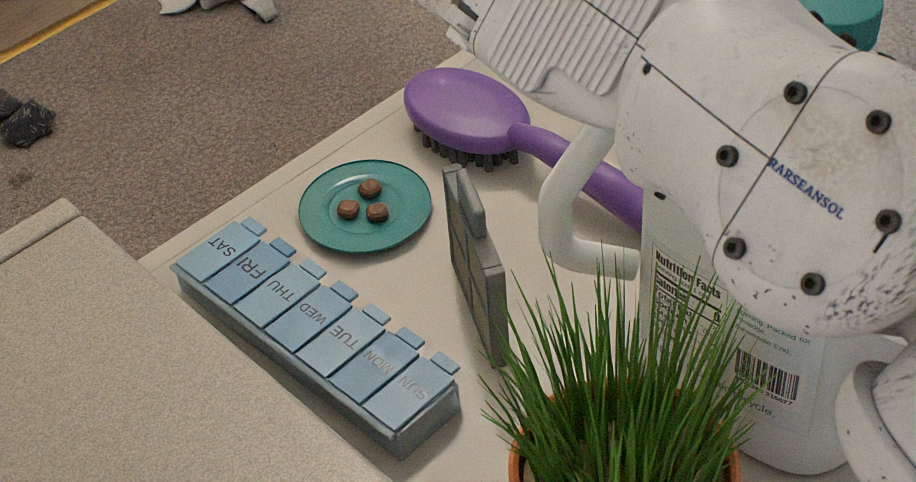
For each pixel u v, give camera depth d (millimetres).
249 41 2454
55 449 690
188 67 2412
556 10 476
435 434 806
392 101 1021
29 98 2380
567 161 699
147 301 757
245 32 2473
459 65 1045
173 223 2140
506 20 490
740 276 380
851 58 368
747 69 389
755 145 380
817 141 368
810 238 366
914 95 355
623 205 887
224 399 706
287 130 2277
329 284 895
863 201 357
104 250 787
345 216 925
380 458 797
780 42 392
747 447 771
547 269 892
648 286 756
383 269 902
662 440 673
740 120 385
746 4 414
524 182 951
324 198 942
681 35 413
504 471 785
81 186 2213
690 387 647
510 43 489
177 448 686
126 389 714
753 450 769
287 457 678
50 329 747
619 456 591
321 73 2377
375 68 2377
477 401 821
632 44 452
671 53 412
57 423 702
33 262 784
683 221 696
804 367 702
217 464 677
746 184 381
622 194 887
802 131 371
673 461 614
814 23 432
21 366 730
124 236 2126
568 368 671
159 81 2390
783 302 370
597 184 895
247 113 2314
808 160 369
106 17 2532
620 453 625
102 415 703
